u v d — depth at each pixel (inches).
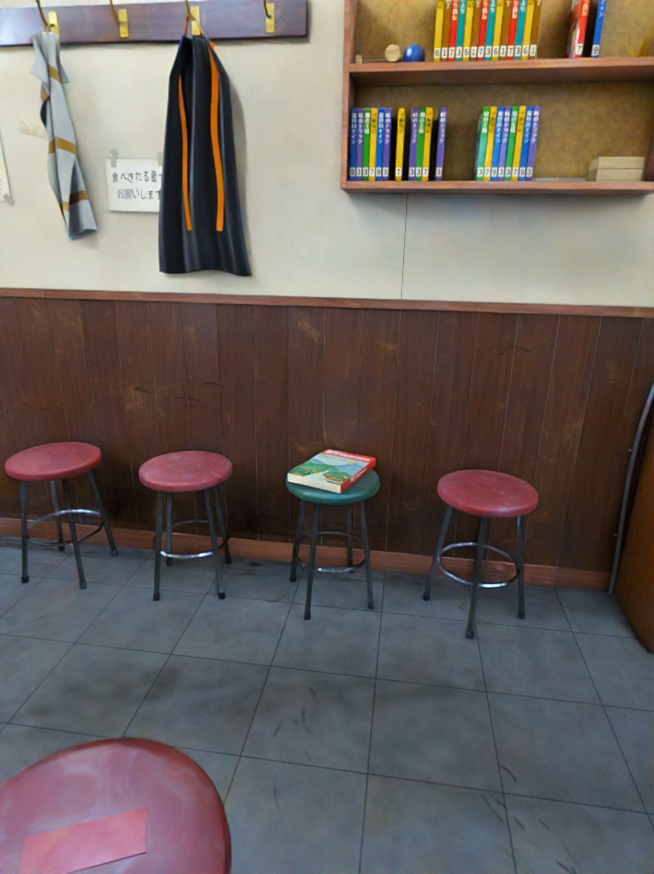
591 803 47.76
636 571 70.12
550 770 50.71
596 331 66.33
